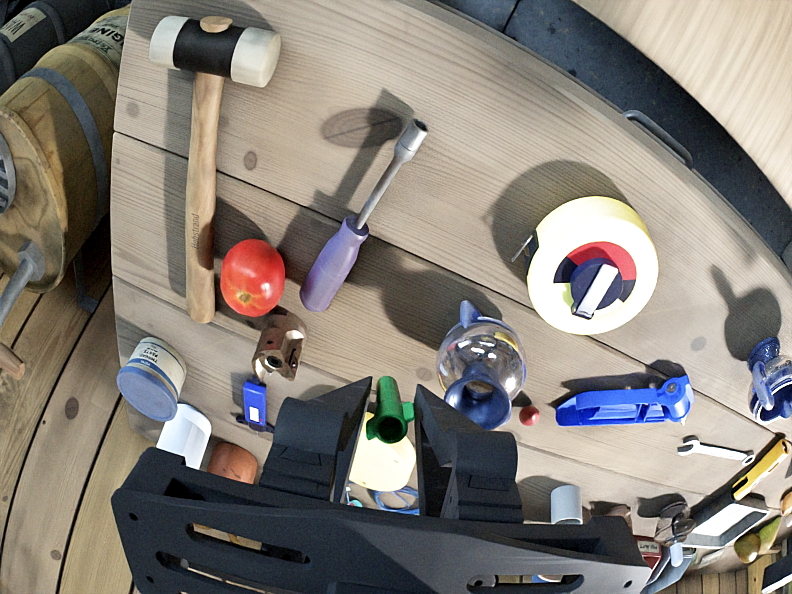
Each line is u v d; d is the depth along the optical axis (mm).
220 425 670
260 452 702
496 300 456
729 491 672
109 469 688
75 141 560
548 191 376
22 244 608
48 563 507
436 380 539
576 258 378
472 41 308
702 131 1103
